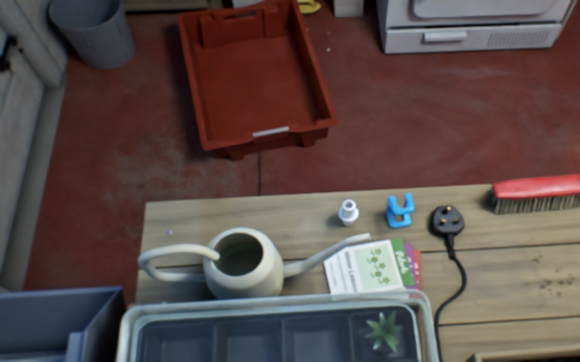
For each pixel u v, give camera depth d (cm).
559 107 224.0
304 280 100.6
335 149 212.0
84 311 115.9
